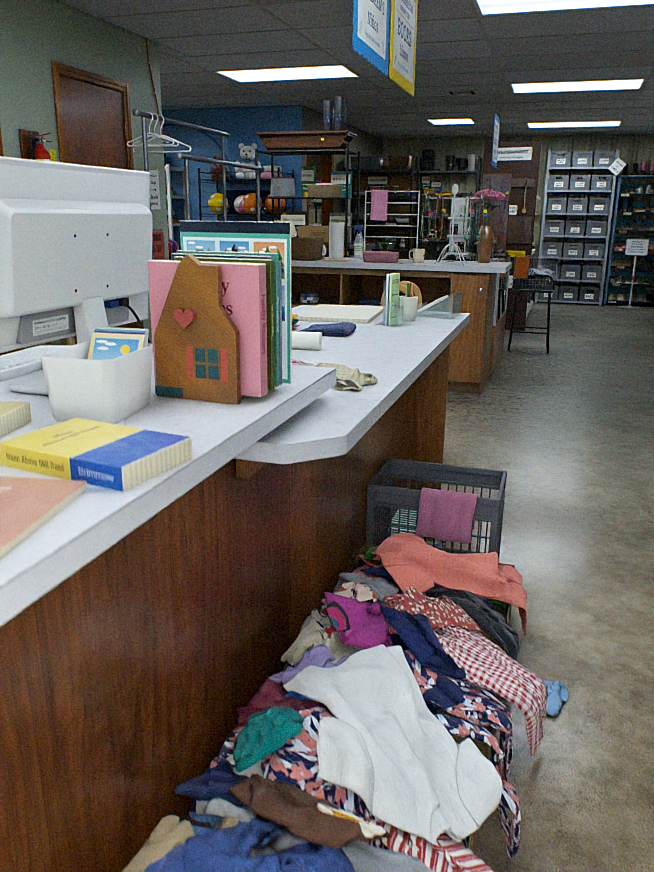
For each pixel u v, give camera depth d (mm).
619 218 10975
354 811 1187
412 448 3365
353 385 1761
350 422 1473
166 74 6461
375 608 1809
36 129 4172
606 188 10473
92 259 1389
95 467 911
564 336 8027
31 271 1237
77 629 991
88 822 1063
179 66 6104
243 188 8627
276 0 4190
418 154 11597
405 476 2786
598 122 9376
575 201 11007
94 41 4588
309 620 1826
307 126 8380
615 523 3115
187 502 1265
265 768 1250
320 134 6843
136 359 1225
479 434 4370
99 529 817
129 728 1150
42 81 4180
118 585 1079
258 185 5076
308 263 5445
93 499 877
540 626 2323
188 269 1279
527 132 10549
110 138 4849
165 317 1322
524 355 6891
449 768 1383
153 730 1227
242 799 1072
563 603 2463
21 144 4052
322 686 1350
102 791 1091
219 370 1312
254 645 1649
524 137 11067
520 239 8118
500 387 5583
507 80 6563
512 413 4846
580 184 10556
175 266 1309
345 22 4657
